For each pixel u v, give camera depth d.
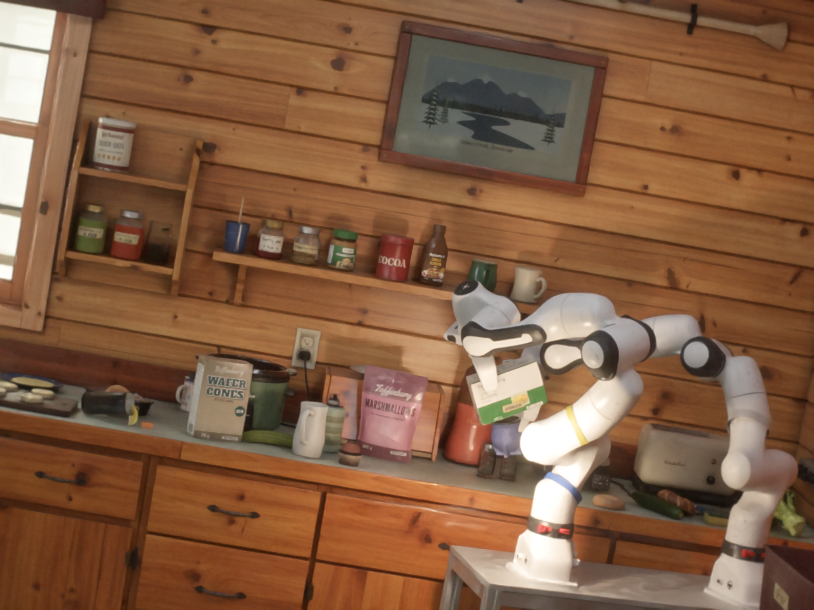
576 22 6.505
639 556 6.051
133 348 6.541
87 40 6.416
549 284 6.585
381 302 6.564
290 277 6.542
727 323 6.625
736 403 5.792
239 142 6.492
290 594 6.012
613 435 6.644
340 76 6.486
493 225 6.557
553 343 5.959
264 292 6.543
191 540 5.998
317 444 6.037
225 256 6.350
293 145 6.501
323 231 6.533
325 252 6.540
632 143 6.552
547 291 6.587
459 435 6.360
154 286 6.506
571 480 5.640
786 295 6.626
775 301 6.626
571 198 6.560
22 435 5.948
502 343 5.623
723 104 6.554
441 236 6.466
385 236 6.420
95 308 6.522
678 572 5.991
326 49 6.476
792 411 6.665
